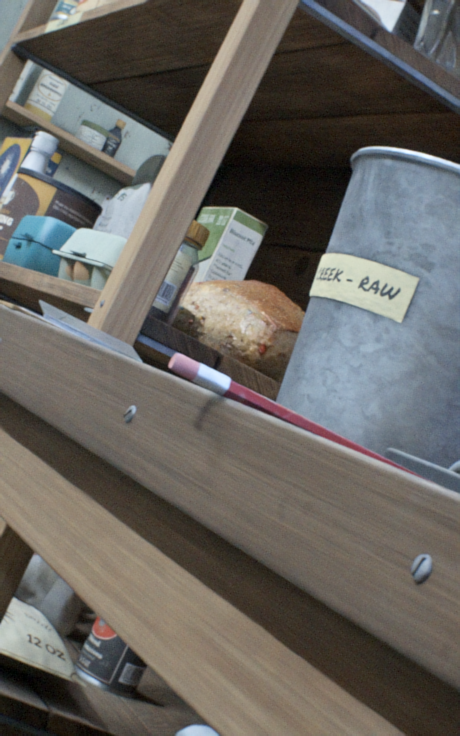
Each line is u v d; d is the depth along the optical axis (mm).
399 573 372
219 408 511
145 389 580
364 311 1021
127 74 1969
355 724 409
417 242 1006
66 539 664
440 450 998
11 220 1780
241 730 461
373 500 398
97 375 636
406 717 390
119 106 2204
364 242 1039
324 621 447
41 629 1373
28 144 2028
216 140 1233
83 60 2014
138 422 571
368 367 1010
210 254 1687
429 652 346
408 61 1344
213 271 1679
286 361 1466
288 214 2010
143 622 557
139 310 1226
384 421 1001
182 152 1224
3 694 1265
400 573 372
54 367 694
